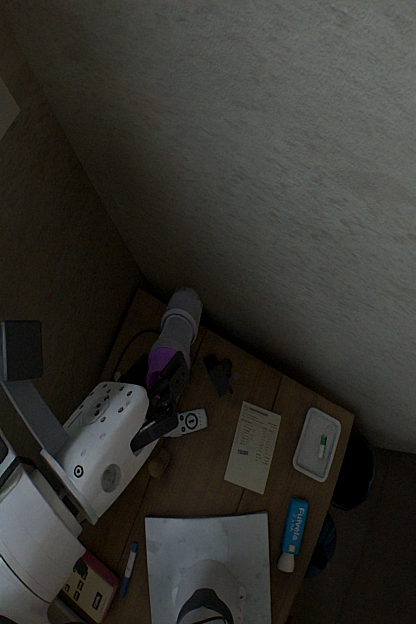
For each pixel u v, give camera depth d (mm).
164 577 498
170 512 549
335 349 458
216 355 636
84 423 213
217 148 225
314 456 574
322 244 259
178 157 260
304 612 1064
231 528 528
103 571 487
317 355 533
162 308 665
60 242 381
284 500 555
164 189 323
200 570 480
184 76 175
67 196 362
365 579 1091
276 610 490
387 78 110
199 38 144
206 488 563
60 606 457
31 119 249
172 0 127
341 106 140
